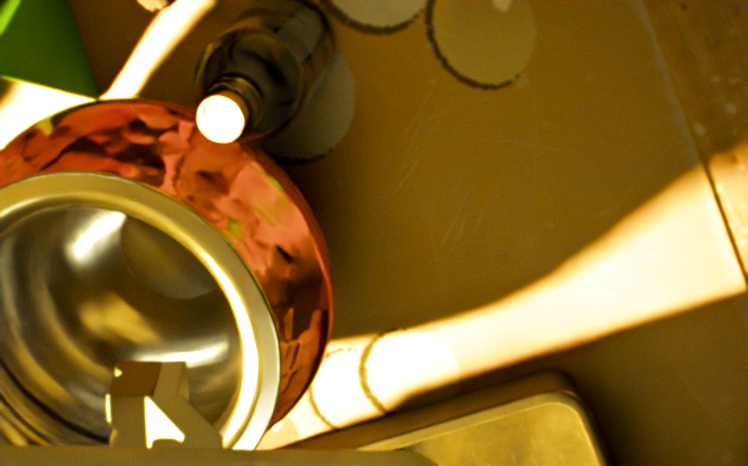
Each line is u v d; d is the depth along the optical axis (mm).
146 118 482
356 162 533
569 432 561
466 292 546
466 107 516
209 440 255
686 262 525
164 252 559
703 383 543
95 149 477
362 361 567
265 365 462
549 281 538
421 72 514
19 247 549
